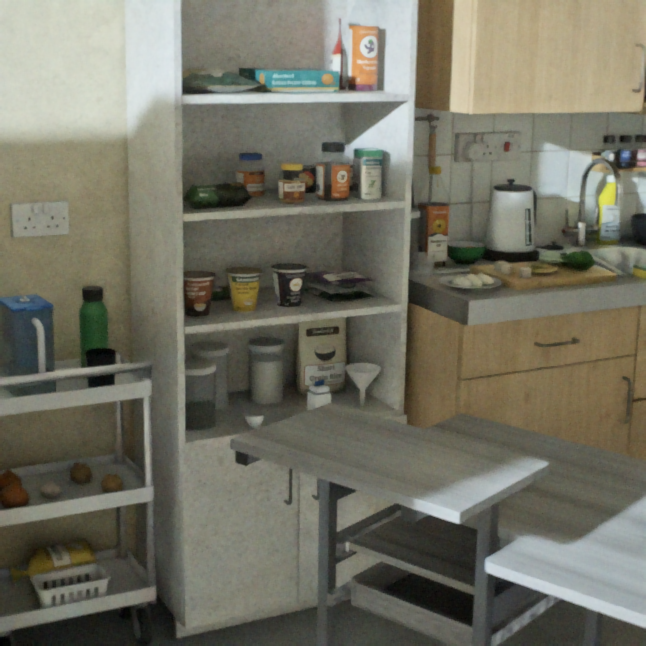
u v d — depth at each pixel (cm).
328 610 227.8
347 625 320.2
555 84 320.9
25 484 301.9
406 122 304.2
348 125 332.1
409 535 229.8
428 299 315.0
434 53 323.3
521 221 346.5
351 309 308.7
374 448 198.5
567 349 319.2
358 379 320.7
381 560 222.0
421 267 339.3
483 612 202.6
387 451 197.2
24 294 305.3
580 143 377.7
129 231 312.9
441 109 323.0
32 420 314.0
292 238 334.4
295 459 193.0
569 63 321.5
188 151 314.1
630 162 382.2
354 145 330.1
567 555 189.7
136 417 323.5
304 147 329.7
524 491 215.9
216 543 303.1
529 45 314.1
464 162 358.7
